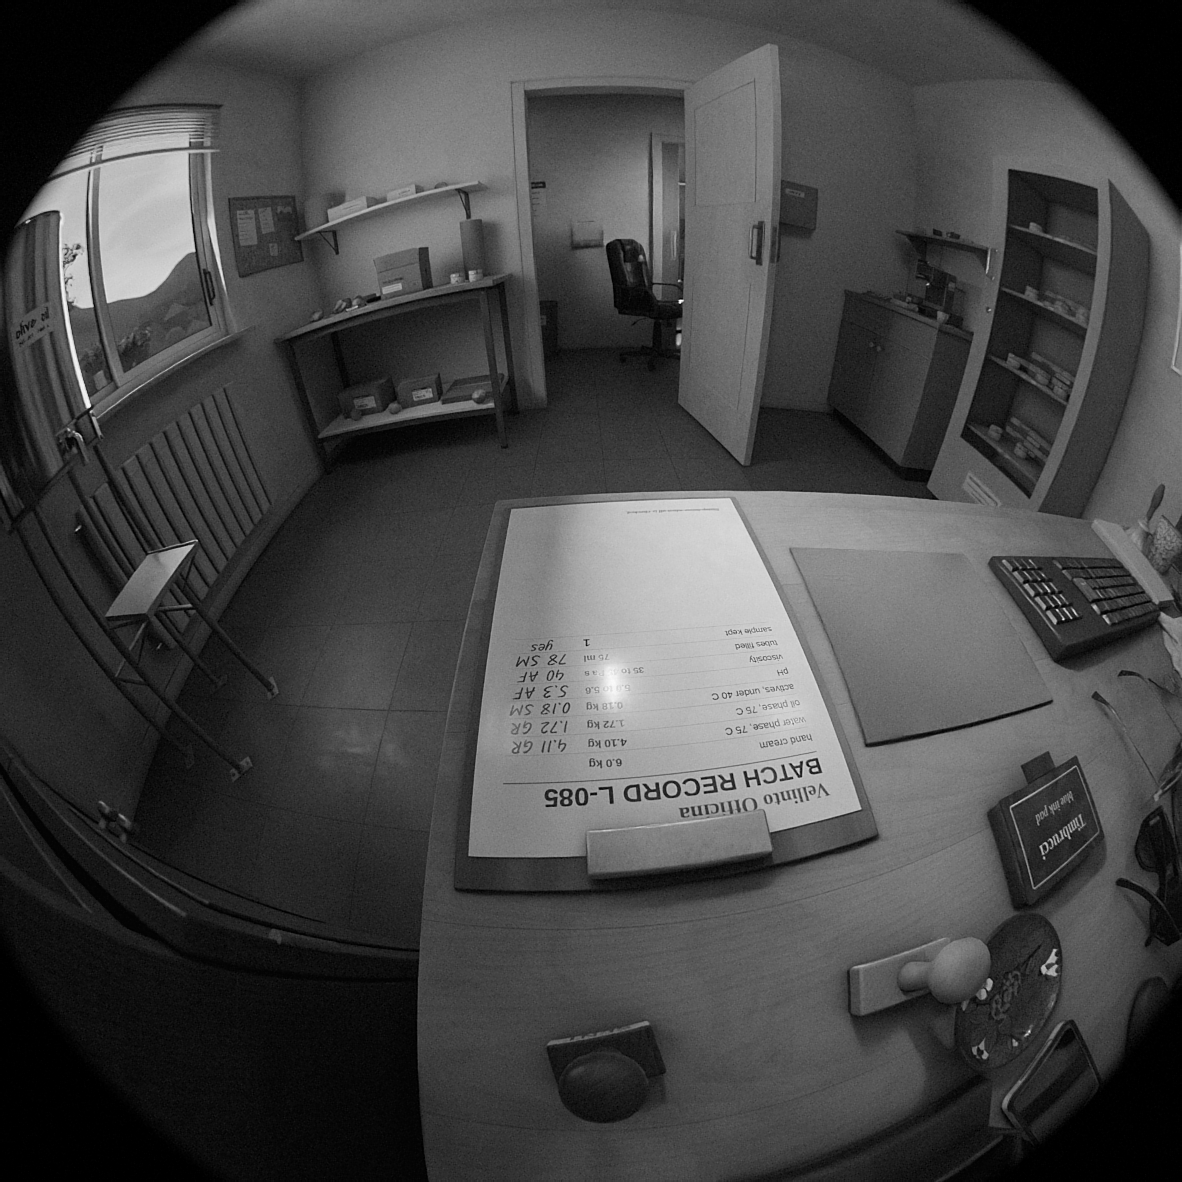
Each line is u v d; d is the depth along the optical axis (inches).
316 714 41.65
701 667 10.39
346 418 82.27
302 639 49.65
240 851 28.90
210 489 46.61
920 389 62.10
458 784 8.54
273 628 51.12
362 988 6.34
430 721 41.69
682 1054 4.56
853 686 9.78
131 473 29.93
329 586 56.98
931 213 52.22
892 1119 2.27
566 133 87.08
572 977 5.77
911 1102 2.43
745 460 76.27
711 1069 4.26
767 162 38.61
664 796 8.15
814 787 7.99
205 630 49.17
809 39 25.34
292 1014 3.88
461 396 80.00
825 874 6.78
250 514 57.37
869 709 9.26
